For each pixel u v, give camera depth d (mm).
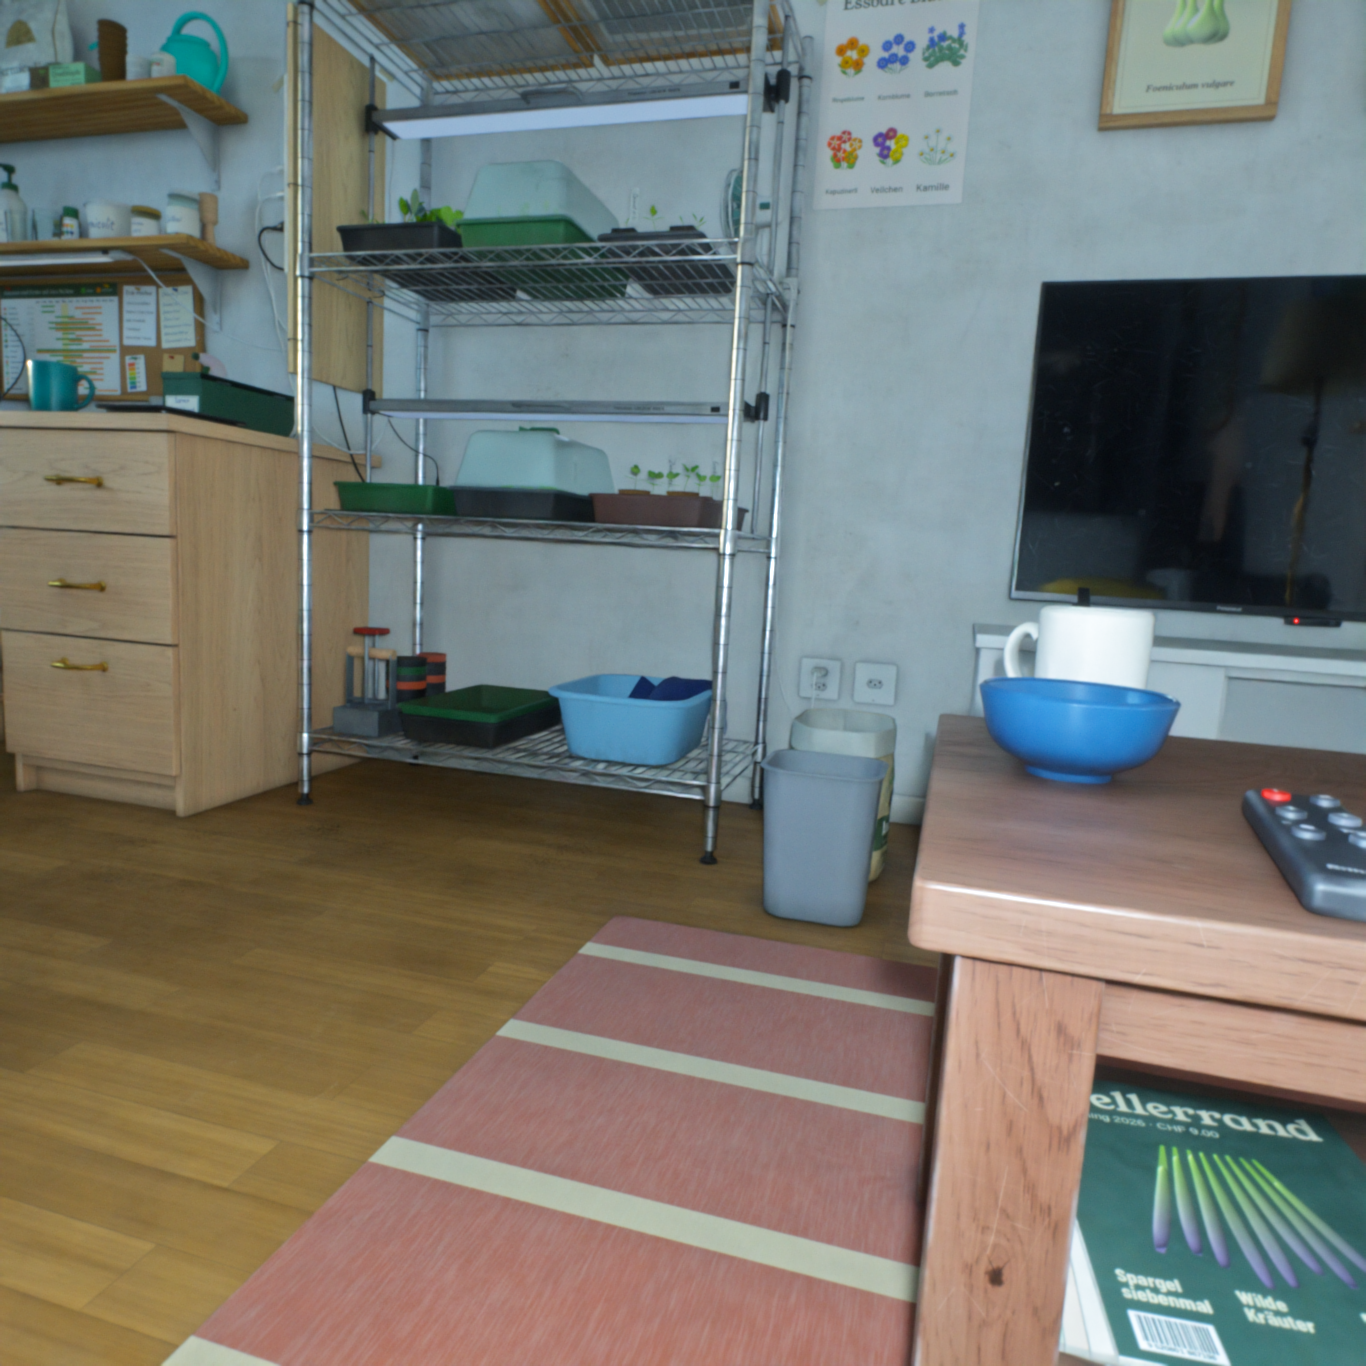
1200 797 564
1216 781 613
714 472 1950
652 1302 697
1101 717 548
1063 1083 398
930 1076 803
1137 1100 713
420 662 2087
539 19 1909
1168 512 1635
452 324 2232
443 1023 1094
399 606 2360
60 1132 861
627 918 1427
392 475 2323
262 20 2278
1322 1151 662
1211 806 543
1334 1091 388
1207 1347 486
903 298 1947
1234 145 1755
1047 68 1826
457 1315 675
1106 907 368
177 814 1821
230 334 2405
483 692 2237
